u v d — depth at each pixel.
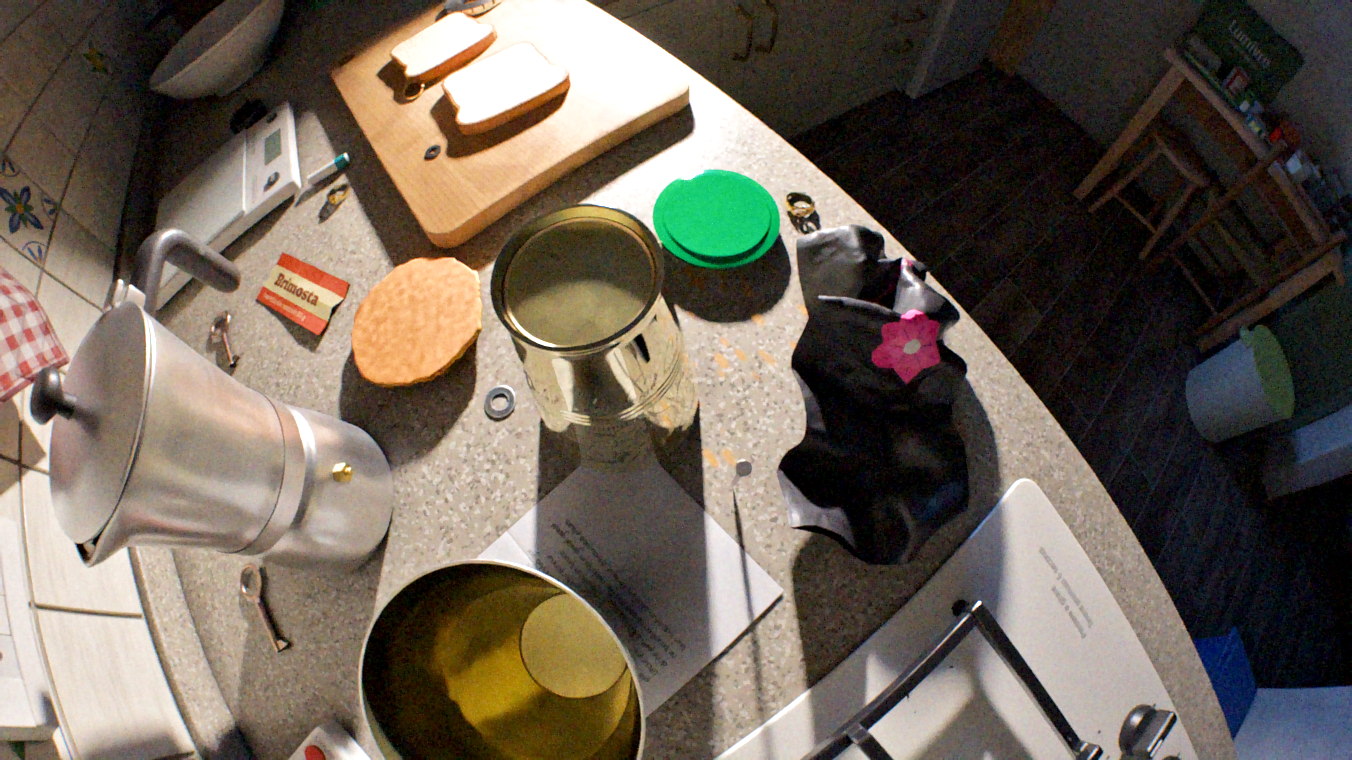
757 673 0.233
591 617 0.236
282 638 0.229
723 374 0.291
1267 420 0.869
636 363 0.179
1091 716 0.202
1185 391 1.222
